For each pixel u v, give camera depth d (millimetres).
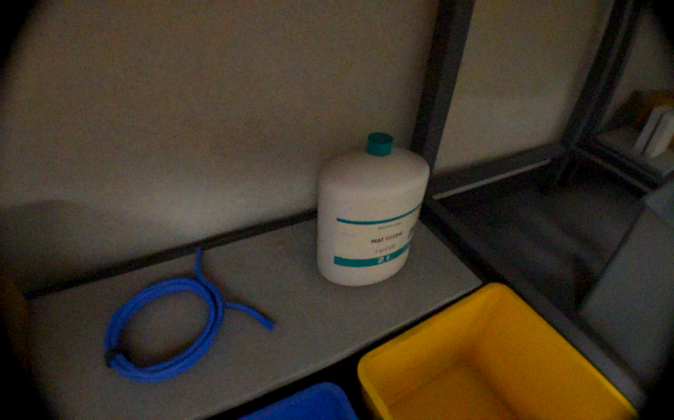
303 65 466
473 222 879
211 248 507
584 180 1105
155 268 442
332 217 372
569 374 380
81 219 430
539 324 411
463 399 505
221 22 382
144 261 475
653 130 827
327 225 385
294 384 517
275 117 492
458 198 877
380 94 560
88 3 302
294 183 583
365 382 341
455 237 580
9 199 361
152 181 455
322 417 376
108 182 423
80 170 395
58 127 354
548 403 416
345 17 453
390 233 389
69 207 412
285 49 440
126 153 414
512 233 852
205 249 505
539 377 424
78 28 310
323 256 423
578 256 793
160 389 315
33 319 353
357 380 529
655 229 467
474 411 490
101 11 313
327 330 388
